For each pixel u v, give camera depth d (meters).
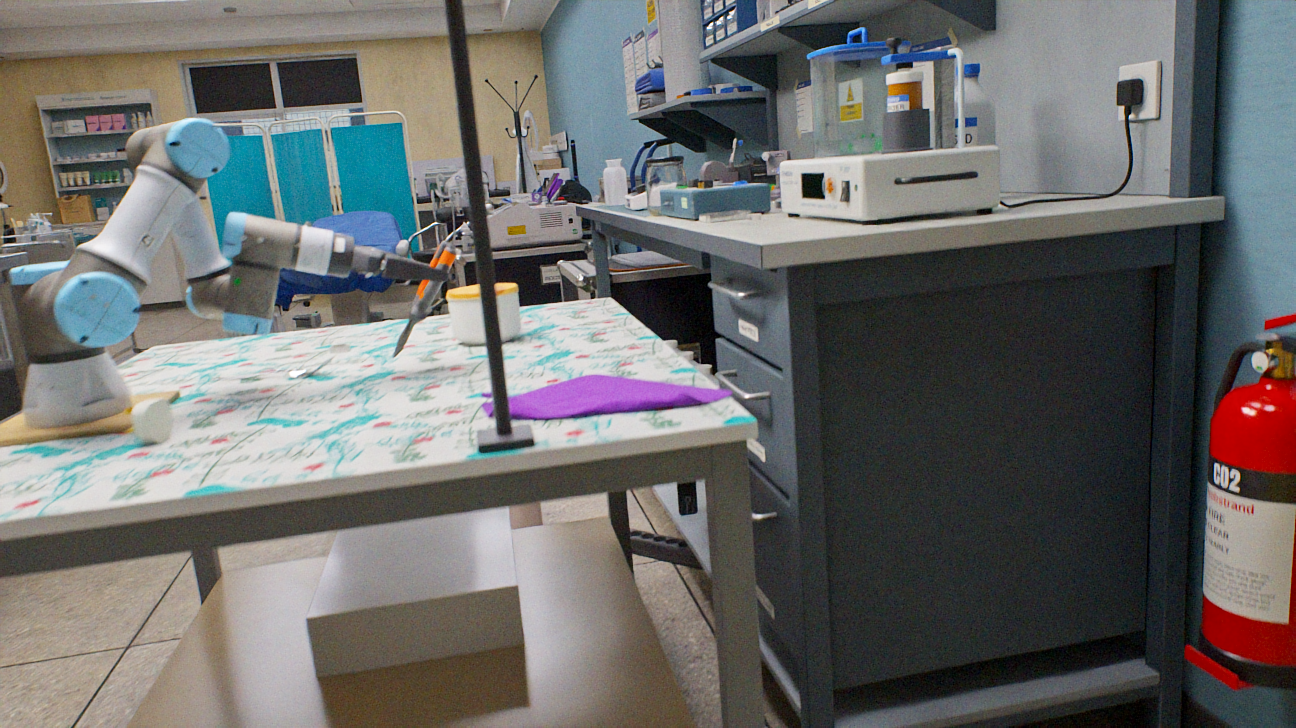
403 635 1.564
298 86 9.645
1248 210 1.341
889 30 2.250
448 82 9.805
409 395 1.289
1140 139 1.481
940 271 1.317
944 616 1.469
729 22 2.727
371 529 1.897
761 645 1.722
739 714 1.101
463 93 0.934
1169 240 1.381
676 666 1.943
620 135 6.076
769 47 2.811
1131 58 1.479
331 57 9.620
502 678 1.505
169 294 9.217
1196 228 1.381
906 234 1.271
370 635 1.554
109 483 0.995
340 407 1.252
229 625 1.772
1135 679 1.523
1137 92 1.444
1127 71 1.477
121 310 1.159
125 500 0.933
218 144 1.233
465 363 1.478
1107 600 1.525
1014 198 1.676
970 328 1.383
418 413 1.184
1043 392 1.428
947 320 1.374
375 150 7.945
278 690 1.525
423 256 7.038
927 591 1.454
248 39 8.933
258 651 1.661
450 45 0.927
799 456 1.324
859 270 1.293
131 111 9.246
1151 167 1.465
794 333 1.287
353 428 1.137
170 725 1.450
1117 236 1.362
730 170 2.752
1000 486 1.445
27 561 0.923
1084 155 1.615
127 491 0.961
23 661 2.204
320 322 6.763
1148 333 1.445
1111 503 1.491
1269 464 1.170
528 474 0.999
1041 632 1.511
